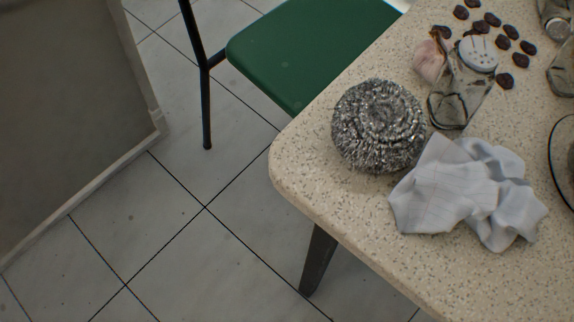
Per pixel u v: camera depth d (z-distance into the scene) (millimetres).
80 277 1094
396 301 1088
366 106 387
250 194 1211
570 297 363
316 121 445
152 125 1232
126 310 1063
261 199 1205
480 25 507
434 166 388
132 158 1238
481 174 376
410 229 392
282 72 819
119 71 979
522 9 535
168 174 1232
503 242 371
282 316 1071
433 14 517
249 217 1183
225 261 1130
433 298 370
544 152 435
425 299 370
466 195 378
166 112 1319
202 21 1481
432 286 374
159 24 1477
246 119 1311
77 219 1166
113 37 887
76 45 821
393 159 394
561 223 399
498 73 476
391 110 401
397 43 493
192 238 1154
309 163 425
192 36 804
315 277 845
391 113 397
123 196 1200
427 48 446
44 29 726
